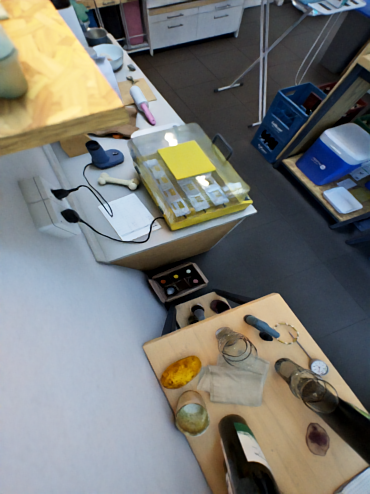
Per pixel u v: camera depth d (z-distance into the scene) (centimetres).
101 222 63.3
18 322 21.0
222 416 44.9
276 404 45.7
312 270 144.9
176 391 46.5
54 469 16.4
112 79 69.3
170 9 194.8
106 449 22.5
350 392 46.4
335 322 133.1
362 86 110.2
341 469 41.9
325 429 44.1
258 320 41.8
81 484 17.8
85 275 43.1
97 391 26.4
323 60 218.5
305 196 165.7
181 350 49.4
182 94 207.0
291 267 145.6
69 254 41.5
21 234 30.0
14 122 14.3
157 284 115.8
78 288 37.0
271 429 44.1
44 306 26.0
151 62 224.5
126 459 24.5
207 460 42.4
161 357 48.9
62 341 25.5
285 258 147.9
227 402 44.4
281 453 42.8
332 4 104.4
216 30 226.1
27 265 27.4
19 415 16.3
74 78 15.9
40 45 17.4
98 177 69.1
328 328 131.8
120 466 23.0
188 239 72.0
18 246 27.9
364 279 142.6
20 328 20.9
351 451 42.9
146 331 61.7
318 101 140.8
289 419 44.7
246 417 44.9
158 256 87.3
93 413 23.6
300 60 225.3
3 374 16.9
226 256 148.5
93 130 16.1
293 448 43.0
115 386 30.7
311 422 44.6
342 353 126.9
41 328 23.5
